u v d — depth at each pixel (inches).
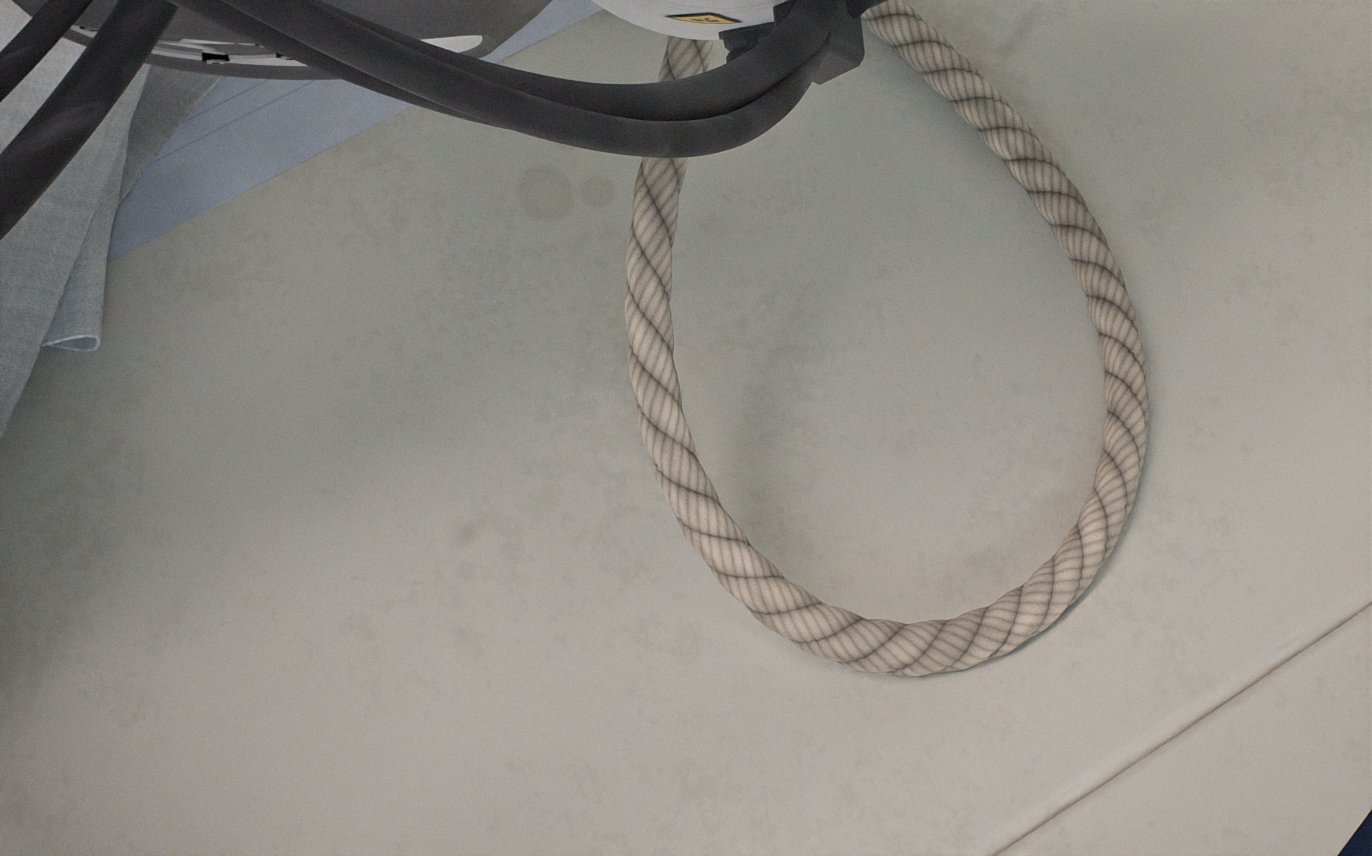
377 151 34.36
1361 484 32.88
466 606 31.27
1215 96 35.69
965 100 34.92
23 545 31.24
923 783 30.55
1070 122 35.31
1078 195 34.22
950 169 34.81
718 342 33.28
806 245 34.08
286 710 30.45
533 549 31.70
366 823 29.85
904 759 30.69
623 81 35.16
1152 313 33.92
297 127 34.45
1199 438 33.06
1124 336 33.15
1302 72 35.99
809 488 32.35
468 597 31.33
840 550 31.96
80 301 32.54
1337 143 35.44
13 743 30.00
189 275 33.25
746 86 20.60
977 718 31.00
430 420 32.46
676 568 31.70
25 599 30.90
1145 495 32.61
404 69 16.75
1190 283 34.18
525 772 30.29
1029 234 34.39
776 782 30.44
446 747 30.37
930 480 32.52
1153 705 31.22
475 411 32.57
